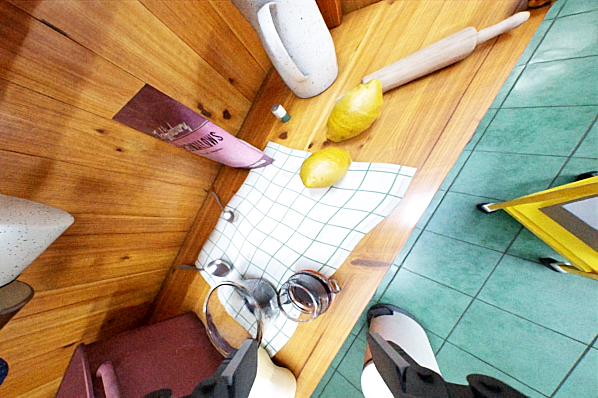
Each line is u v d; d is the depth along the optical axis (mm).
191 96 373
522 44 212
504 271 742
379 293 962
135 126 293
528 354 666
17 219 123
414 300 877
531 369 656
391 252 238
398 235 238
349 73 338
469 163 878
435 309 829
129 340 313
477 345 738
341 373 976
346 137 280
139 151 350
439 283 843
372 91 219
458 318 784
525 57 852
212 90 398
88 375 245
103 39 259
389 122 277
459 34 215
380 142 278
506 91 862
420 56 235
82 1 233
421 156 244
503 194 792
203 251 462
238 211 423
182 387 266
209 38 352
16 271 136
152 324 361
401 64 246
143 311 531
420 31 282
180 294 478
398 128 268
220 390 62
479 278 776
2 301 147
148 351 304
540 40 837
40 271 321
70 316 391
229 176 474
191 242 504
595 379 586
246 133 475
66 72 248
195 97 380
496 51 224
